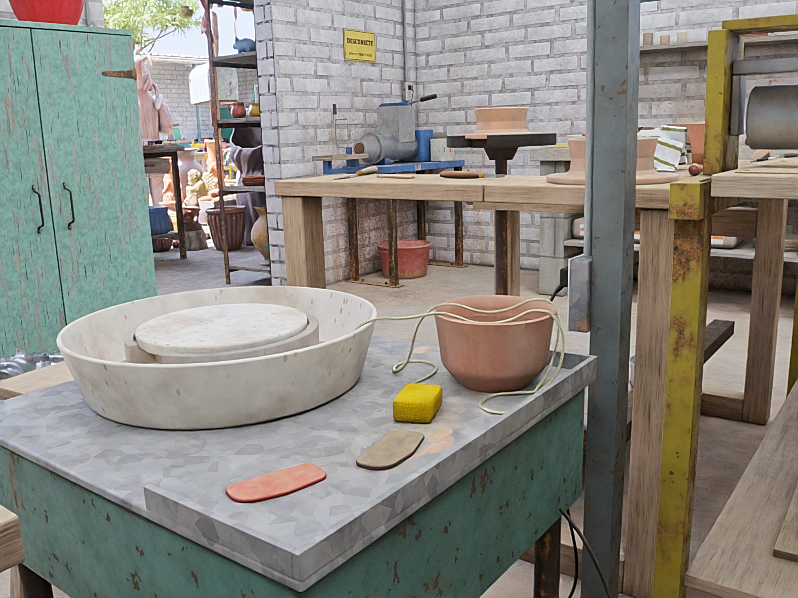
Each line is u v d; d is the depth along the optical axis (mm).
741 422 2181
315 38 4107
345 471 779
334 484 750
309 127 4151
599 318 1145
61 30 2494
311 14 4061
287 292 1275
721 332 2032
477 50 4592
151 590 755
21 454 861
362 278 4584
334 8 4202
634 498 1341
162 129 8007
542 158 3775
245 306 1167
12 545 399
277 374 889
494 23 4483
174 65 14839
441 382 1047
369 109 4556
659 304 1244
